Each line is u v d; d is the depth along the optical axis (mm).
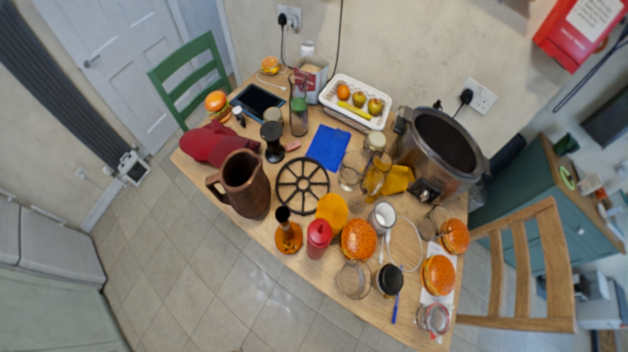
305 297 1068
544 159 604
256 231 508
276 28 811
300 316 1015
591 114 375
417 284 438
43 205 723
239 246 1205
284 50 888
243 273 1124
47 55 504
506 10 288
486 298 987
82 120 855
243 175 508
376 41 612
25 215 530
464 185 417
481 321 451
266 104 741
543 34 233
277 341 943
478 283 1046
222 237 1229
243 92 785
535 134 696
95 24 679
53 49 541
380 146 554
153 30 1065
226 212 532
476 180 406
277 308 1033
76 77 743
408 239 499
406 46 558
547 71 287
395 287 346
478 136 582
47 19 416
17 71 372
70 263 718
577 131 486
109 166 1178
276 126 546
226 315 996
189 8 1315
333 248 490
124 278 1021
